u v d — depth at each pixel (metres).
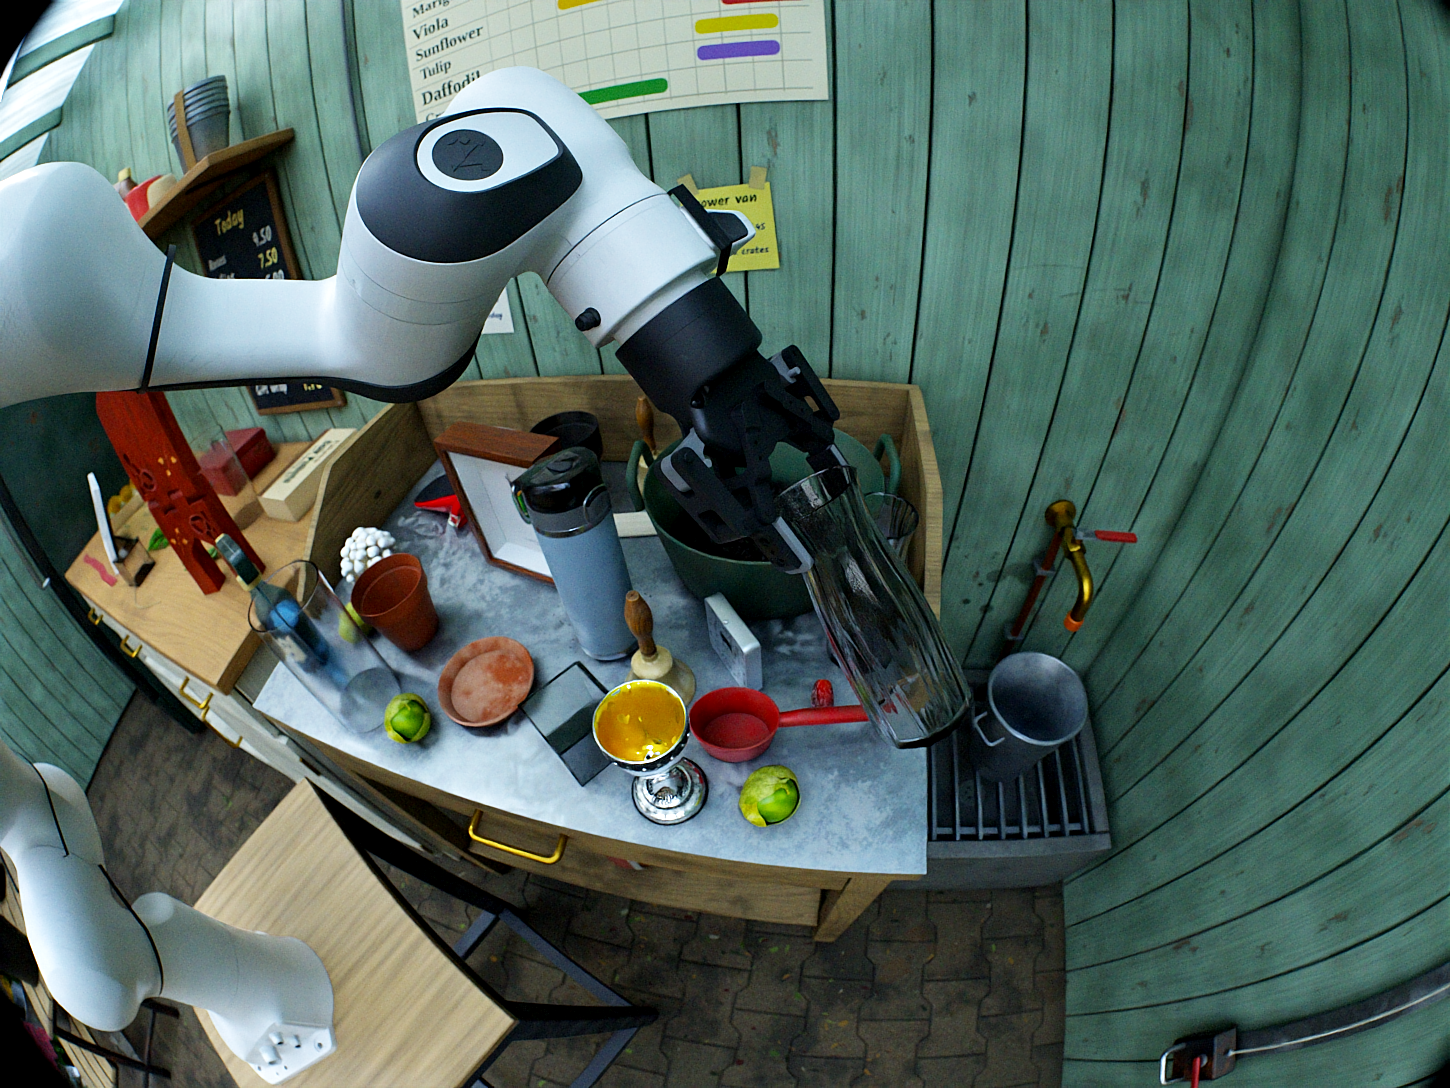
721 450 0.301
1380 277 0.281
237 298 0.188
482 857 1.057
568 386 0.837
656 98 0.542
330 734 0.534
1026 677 0.996
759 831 0.475
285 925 0.375
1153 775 0.797
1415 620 0.268
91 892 0.107
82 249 0.071
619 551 0.553
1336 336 0.391
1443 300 0.182
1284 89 0.303
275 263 0.703
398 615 0.578
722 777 0.518
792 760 0.530
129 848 0.853
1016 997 0.857
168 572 0.705
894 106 0.516
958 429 0.813
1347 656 0.380
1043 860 0.890
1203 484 0.755
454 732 0.552
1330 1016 0.159
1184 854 0.628
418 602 0.601
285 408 0.952
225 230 0.642
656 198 0.254
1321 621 0.441
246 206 0.612
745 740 0.545
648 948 1.025
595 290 0.257
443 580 0.733
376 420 0.796
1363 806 0.285
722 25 0.467
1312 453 0.470
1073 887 0.977
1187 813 0.658
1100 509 0.861
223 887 0.381
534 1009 0.430
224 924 0.264
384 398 0.274
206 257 0.680
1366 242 0.287
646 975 0.974
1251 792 0.513
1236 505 0.657
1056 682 0.955
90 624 0.836
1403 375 0.279
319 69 0.466
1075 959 0.845
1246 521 0.629
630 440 0.894
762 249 0.672
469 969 0.416
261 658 0.638
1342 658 0.389
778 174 0.601
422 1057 0.302
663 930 1.061
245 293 0.192
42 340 0.065
